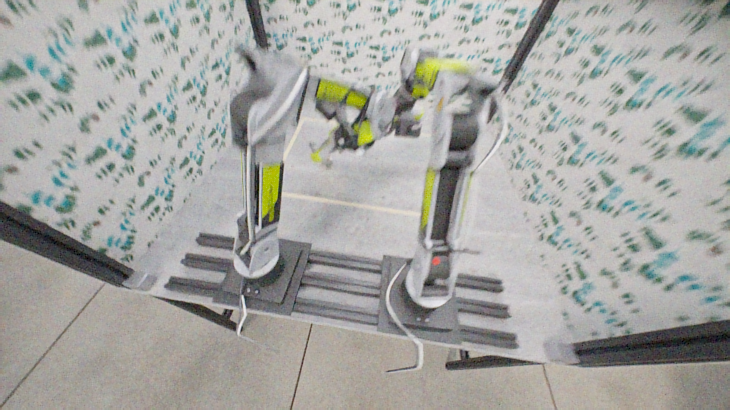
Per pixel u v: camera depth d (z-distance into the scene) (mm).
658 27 460
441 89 346
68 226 448
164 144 626
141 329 1134
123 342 1097
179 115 659
